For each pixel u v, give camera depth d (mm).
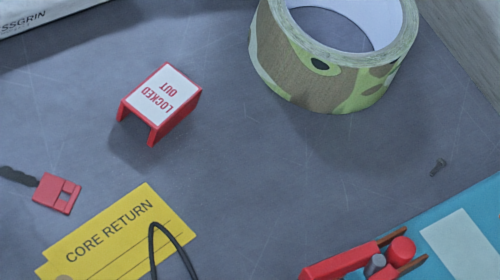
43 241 793
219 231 835
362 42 968
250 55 927
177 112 854
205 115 886
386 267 798
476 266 839
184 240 822
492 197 877
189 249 820
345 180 888
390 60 888
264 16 896
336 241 856
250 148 881
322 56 872
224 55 922
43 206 808
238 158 873
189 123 879
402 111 939
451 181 914
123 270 797
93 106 864
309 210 865
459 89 968
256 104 905
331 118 917
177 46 915
